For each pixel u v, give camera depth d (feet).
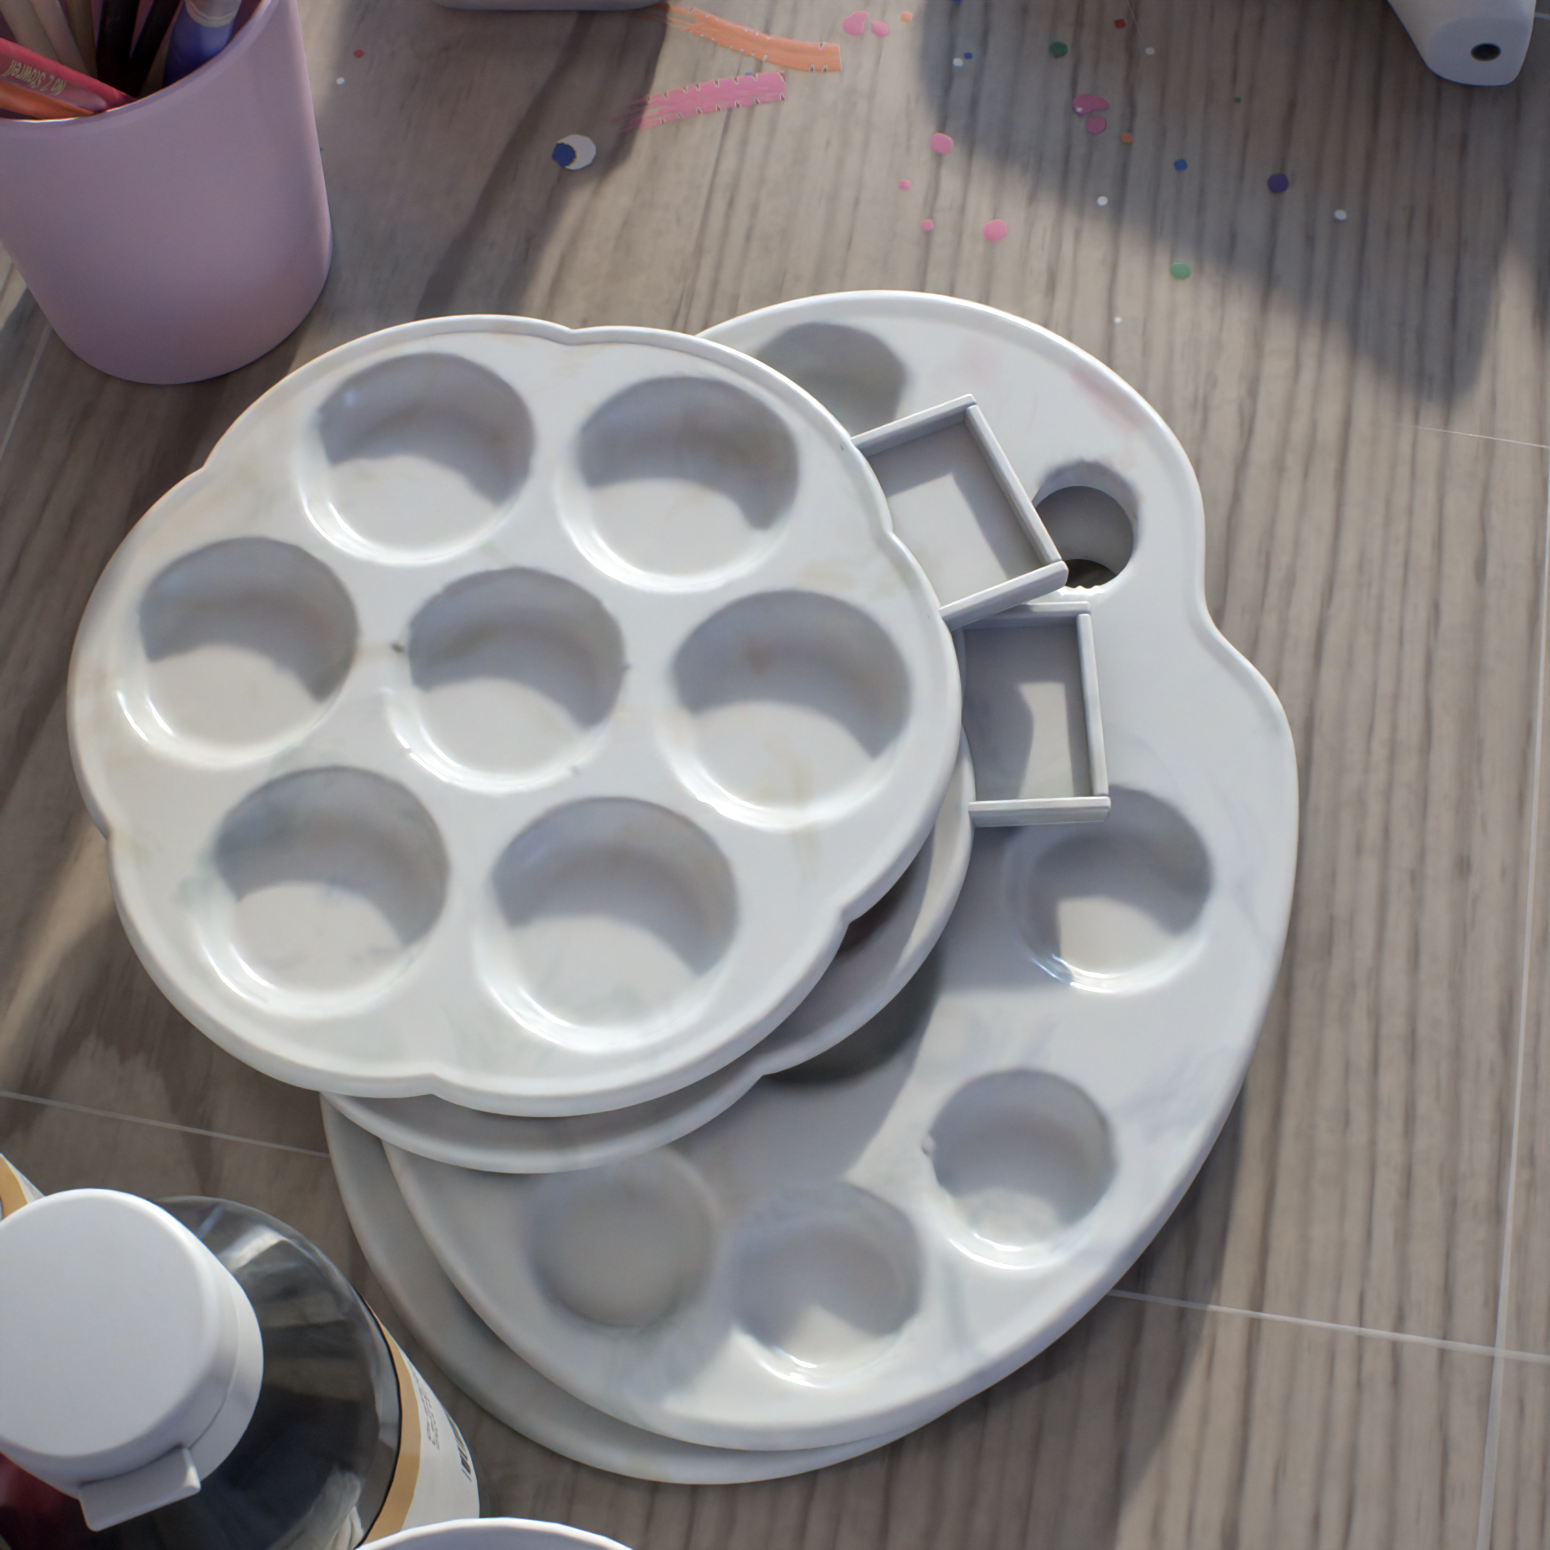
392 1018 1.342
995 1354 1.321
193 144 1.446
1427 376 1.661
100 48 1.554
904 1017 1.424
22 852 1.520
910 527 1.485
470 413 1.534
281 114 1.508
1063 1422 1.364
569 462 1.498
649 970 1.375
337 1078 1.326
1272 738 1.478
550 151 1.750
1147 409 1.577
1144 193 1.729
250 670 1.458
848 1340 1.348
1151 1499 1.345
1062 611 1.480
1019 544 1.480
